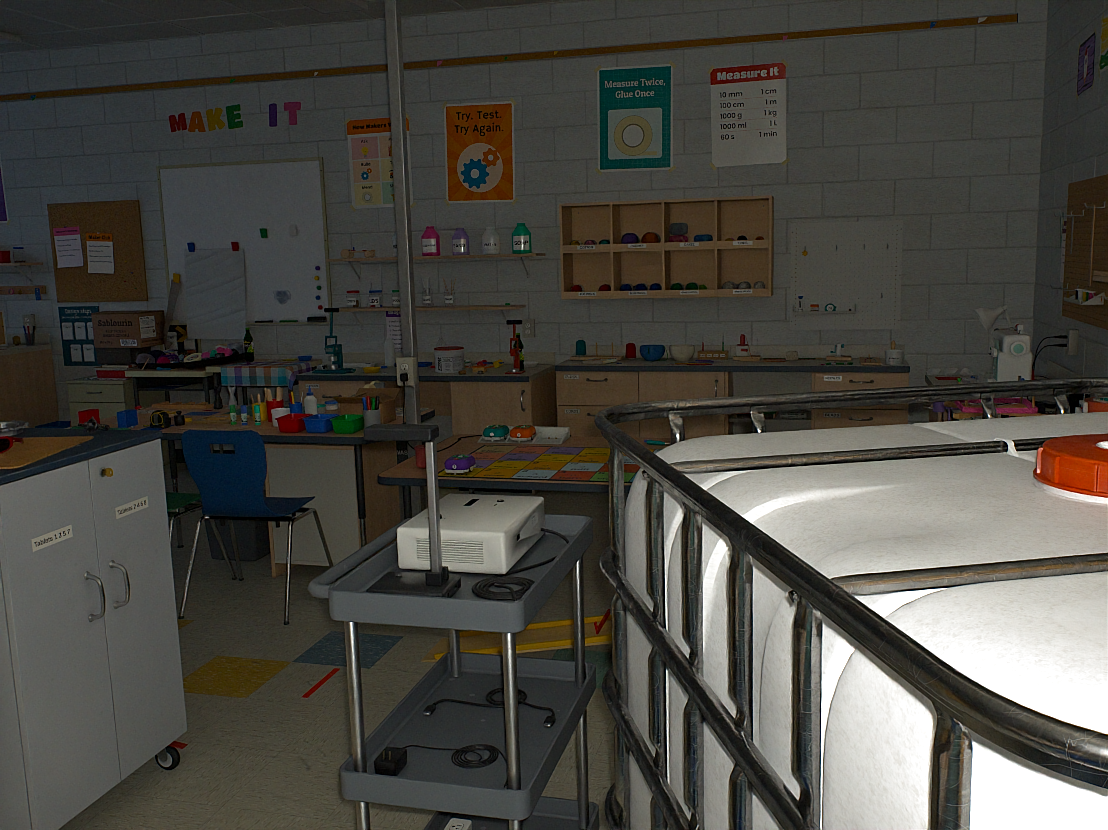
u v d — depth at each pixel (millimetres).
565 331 6402
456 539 2002
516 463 4040
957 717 604
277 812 2666
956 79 5602
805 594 815
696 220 6076
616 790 1611
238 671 3581
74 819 2659
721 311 6134
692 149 6023
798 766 864
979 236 5701
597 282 6291
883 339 5921
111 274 7163
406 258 4228
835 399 1741
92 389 6824
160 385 7018
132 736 2693
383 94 6456
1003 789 647
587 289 6314
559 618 4007
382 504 4669
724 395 5818
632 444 1336
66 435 2752
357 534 4475
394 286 6648
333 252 6720
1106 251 4105
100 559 2563
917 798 720
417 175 6485
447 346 6288
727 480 1310
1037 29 5462
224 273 6921
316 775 2850
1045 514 1069
